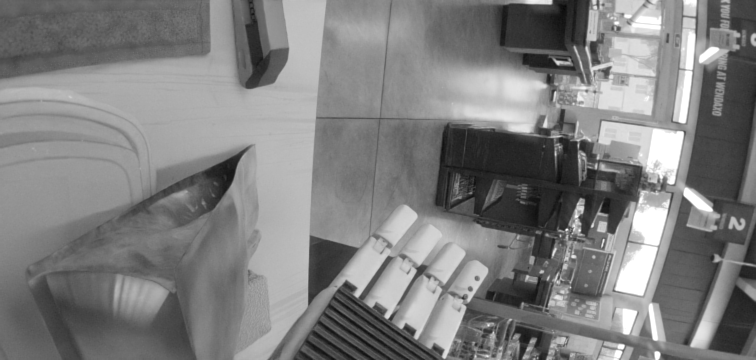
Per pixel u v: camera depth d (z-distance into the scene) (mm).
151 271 134
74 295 124
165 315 130
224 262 198
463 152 3007
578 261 9465
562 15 3577
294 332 159
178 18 245
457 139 3011
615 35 8531
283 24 288
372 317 186
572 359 3320
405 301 229
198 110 284
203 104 287
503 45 3921
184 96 271
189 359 141
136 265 135
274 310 406
